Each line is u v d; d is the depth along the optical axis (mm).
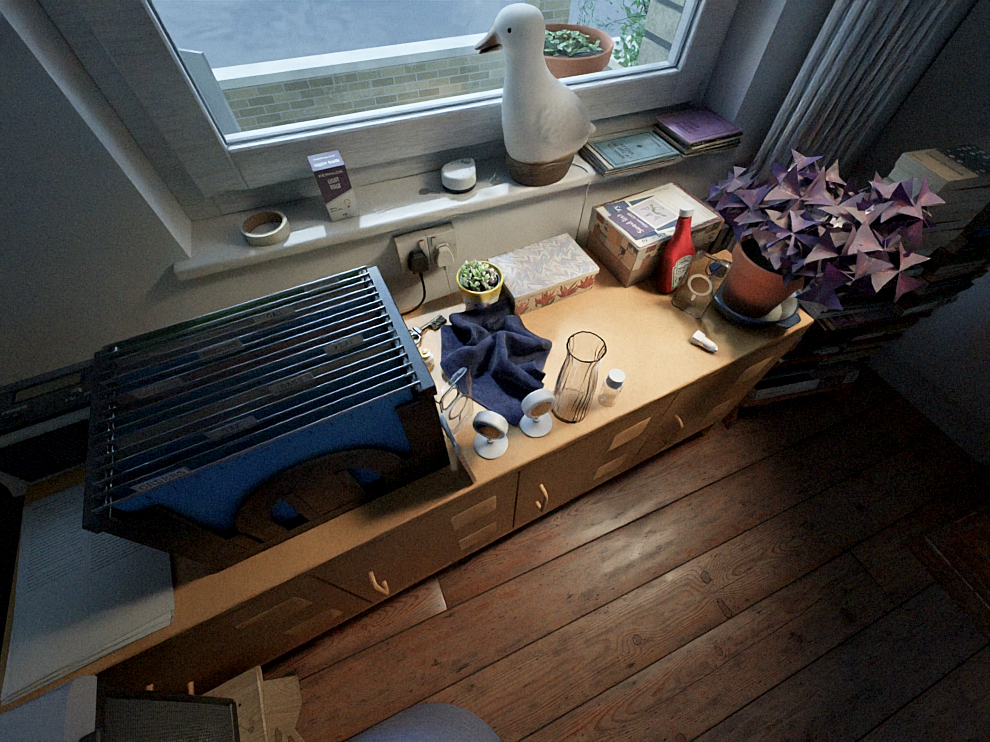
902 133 1351
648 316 1000
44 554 672
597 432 854
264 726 807
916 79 1279
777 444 1479
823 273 777
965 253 1003
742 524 1316
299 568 670
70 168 647
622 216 1017
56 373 655
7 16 518
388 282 1065
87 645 602
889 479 1409
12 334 799
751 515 1333
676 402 967
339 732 1017
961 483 1404
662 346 946
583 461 973
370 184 988
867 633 1150
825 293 765
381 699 1054
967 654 1124
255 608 694
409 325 974
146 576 655
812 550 1274
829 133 1151
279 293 640
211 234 870
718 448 1468
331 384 549
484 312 965
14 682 576
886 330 1246
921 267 1025
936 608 1187
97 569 660
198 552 592
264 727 806
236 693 835
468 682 1076
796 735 1024
